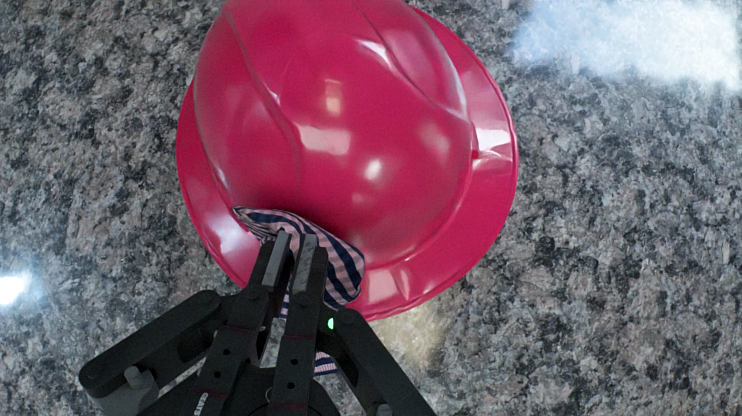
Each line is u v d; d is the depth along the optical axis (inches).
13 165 15.32
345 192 9.30
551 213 14.64
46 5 16.43
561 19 15.76
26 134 15.51
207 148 11.00
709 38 15.60
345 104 8.65
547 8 15.84
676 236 14.42
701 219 14.49
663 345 13.85
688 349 13.79
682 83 15.31
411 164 9.44
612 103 15.21
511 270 14.38
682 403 13.51
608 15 15.78
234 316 6.20
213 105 10.00
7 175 15.27
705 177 14.72
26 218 14.98
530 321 14.11
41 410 13.86
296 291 6.85
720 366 13.65
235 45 9.48
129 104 15.56
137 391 5.35
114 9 16.24
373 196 9.48
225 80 9.59
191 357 6.38
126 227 14.85
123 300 14.45
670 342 13.86
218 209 13.73
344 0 8.99
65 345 14.23
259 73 8.76
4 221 14.98
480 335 14.08
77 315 14.39
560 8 15.84
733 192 14.61
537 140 15.04
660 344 13.86
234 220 13.51
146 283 14.53
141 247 14.73
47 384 14.01
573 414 13.59
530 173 14.87
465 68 14.38
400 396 5.46
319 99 8.59
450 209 11.76
